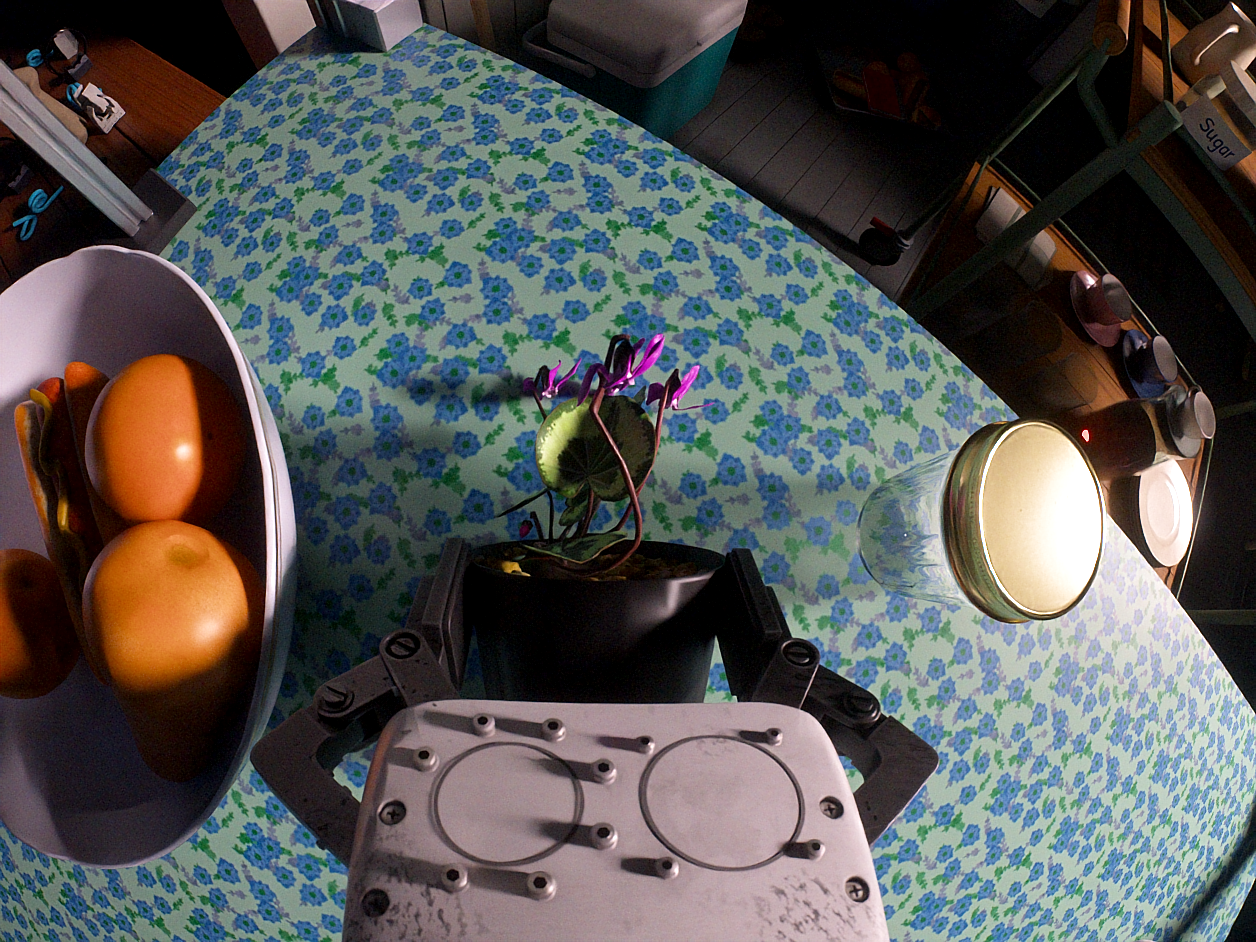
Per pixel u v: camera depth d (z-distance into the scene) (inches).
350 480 9.31
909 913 8.88
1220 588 45.04
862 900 2.96
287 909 7.68
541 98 11.09
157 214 9.23
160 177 9.39
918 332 11.03
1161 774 10.02
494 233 10.37
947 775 9.49
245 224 9.88
